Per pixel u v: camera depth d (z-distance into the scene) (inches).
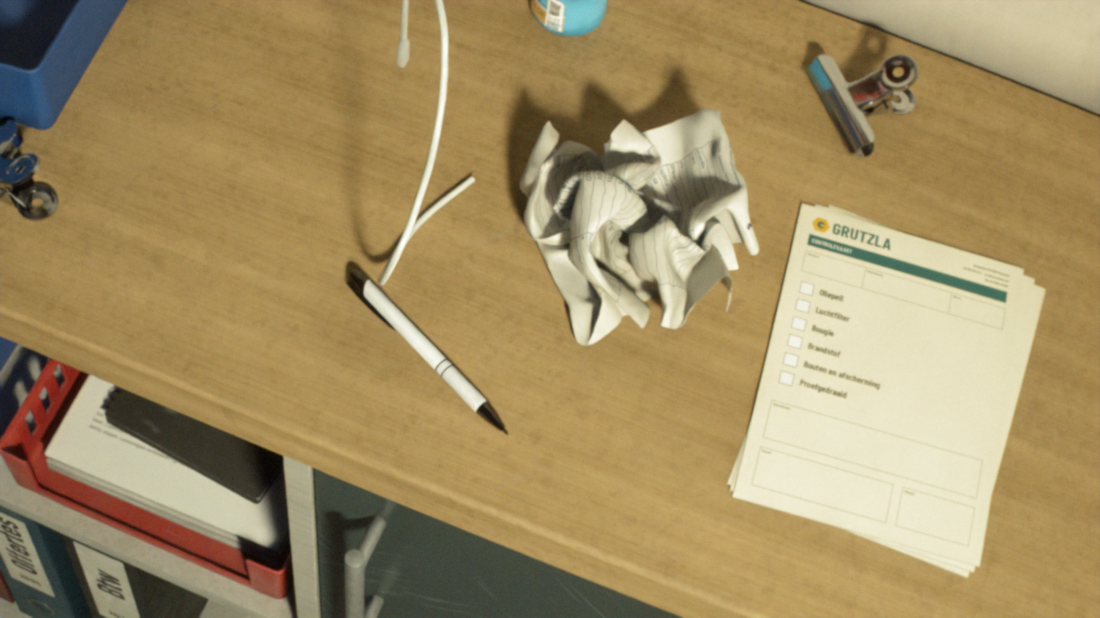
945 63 43.73
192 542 53.71
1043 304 39.90
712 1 44.56
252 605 52.83
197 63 43.09
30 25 43.54
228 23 43.79
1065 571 36.27
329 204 40.92
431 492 37.29
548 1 42.92
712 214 38.72
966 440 37.85
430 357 38.45
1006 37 42.73
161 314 39.27
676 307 38.36
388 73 43.02
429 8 44.18
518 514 36.86
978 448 37.75
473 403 37.89
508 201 41.07
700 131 40.28
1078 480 37.45
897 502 37.03
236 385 38.35
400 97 42.63
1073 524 36.87
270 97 42.56
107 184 41.12
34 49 43.12
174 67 43.01
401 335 39.10
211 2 44.16
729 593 35.98
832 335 39.22
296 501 42.93
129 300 39.44
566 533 36.65
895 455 37.63
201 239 40.34
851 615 35.73
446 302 39.58
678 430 37.98
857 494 37.12
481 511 37.03
